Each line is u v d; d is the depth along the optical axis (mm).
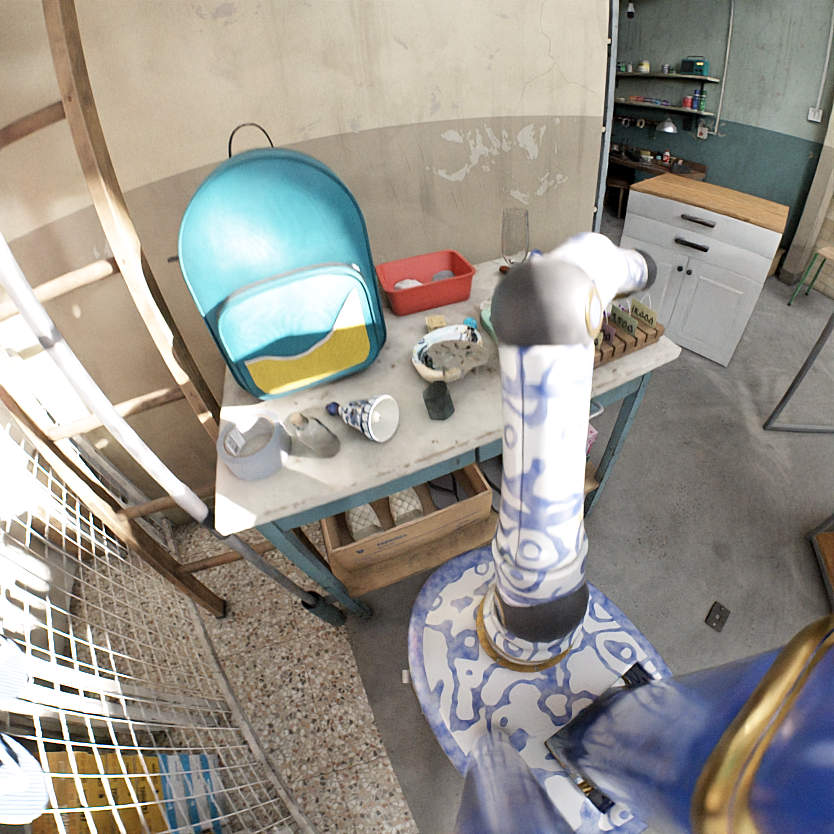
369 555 816
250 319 493
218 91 560
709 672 222
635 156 3096
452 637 474
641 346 678
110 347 724
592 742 273
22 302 212
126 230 442
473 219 982
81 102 319
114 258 448
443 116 785
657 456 1329
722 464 1257
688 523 1091
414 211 900
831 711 78
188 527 1144
